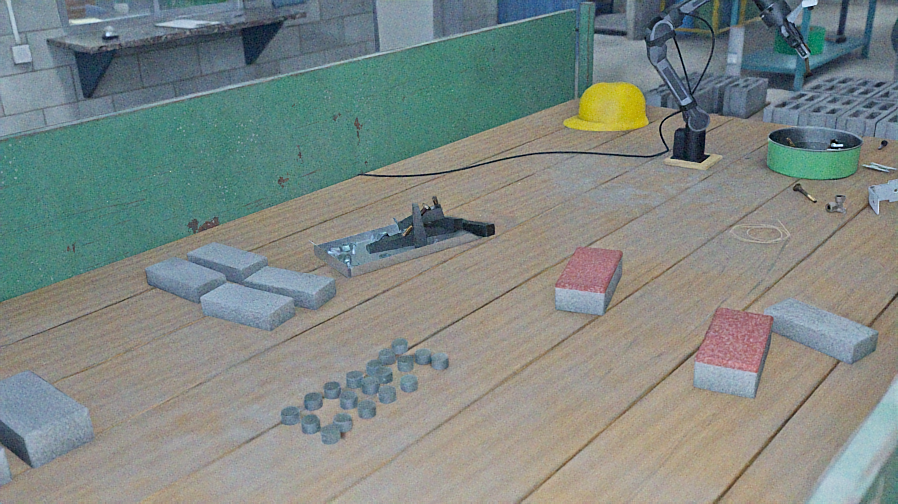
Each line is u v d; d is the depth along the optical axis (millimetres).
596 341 1640
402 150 2749
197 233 2227
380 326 1726
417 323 1732
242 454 1353
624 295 1814
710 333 1527
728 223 2162
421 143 2809
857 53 8304
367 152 2634
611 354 1594
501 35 2992
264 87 2292
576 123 3024
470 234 2102
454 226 2109
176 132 2126
